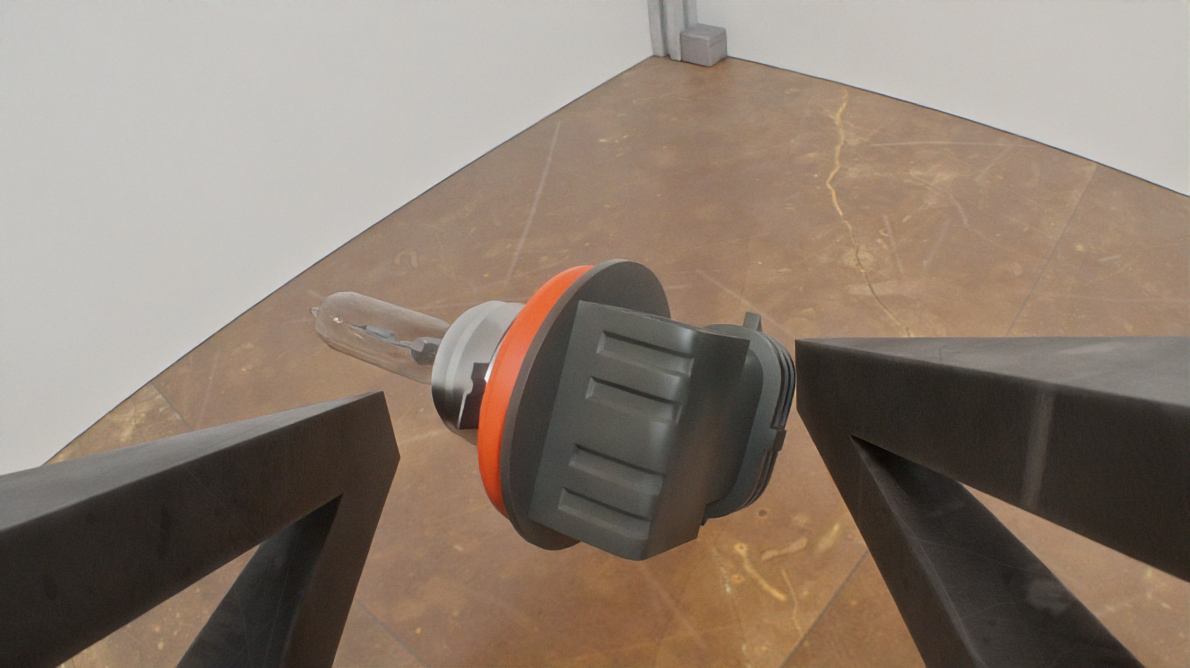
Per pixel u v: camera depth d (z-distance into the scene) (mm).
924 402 67
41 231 366
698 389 77
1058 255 433
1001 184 492
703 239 483
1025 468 51
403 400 414
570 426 79
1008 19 489
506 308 91
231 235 463
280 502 75
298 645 74
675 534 82
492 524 350
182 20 385
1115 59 449
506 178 565
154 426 422
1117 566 285
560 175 558
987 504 321
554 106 630
